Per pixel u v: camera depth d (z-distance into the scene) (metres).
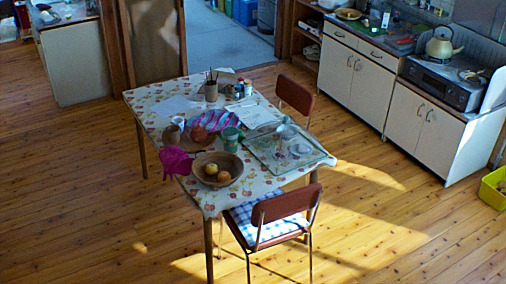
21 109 3.932
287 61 4.783
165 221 2.844
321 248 2.680
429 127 3.085
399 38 3.355
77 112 3.896
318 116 3.894
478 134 2.952
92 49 3.816
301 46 4.703
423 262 2.585
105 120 3.794
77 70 3.849
